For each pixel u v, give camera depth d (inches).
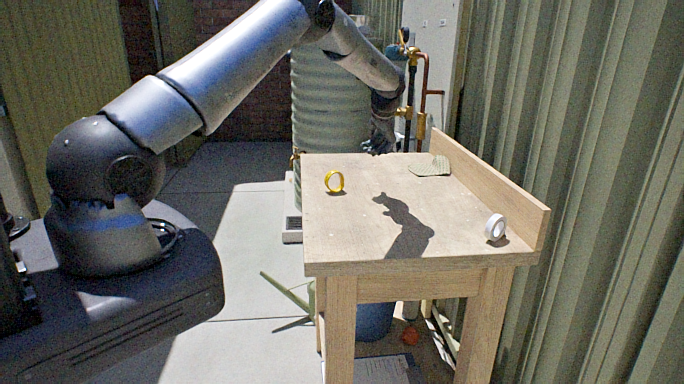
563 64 37.68
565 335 36.76
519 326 45.30
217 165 154.09
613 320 30.49
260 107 182.36
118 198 15.59
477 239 34.87
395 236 35.01
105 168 15.12
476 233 35.92
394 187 46.04
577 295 35.03
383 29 116.15
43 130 66.72
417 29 72.45
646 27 27.51
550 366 39.07
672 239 26.15
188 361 63.23
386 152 41.26
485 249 33.27
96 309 14.65
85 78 79.40
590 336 34.84
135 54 167.22
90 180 15.00
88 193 15.18
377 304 53.25
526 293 43.61
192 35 161.66
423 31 69.03
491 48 51.57
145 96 16.59
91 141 15.09
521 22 44.57
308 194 43.39
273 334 69.53
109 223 15.55
